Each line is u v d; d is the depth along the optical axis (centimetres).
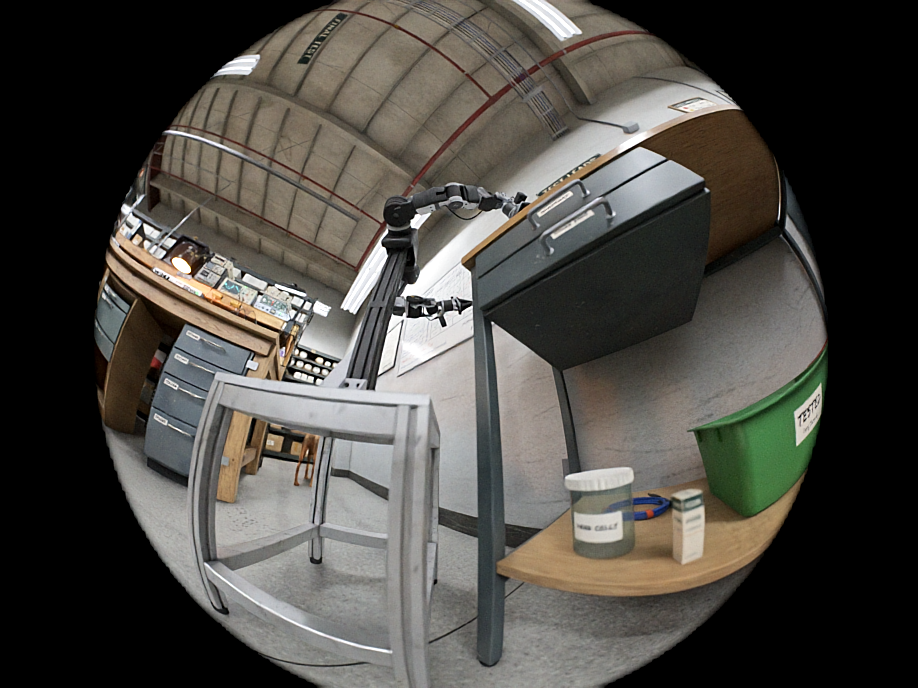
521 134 183.6
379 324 52.2
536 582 15.4
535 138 175.9
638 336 46.8
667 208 18.1
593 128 105.0
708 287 40.2
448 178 242.2
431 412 26.9
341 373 44.1
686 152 17.5
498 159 216.4
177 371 43.3
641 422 48.1
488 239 47.0
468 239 187.1
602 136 95.1
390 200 59.9
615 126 86.6
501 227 44.7
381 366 231.1
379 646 7.7
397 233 67.9
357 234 314.1
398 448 20.5
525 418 79.8
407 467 20.1
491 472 26.9
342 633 8.1
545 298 36.1
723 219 25.5
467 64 108.3
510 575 17.9
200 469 13.6
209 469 15.4
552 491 59.5
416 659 6.8
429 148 203.7
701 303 41.8
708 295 40.0
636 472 43.3
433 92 139.5
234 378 21.8
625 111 80.1
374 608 22.7
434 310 87.7
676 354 45.7
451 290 168.7
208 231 213.4
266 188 202.6
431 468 53.6
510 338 102.5
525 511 62.6
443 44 83.7
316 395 22.5
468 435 98.7
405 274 85.7
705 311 40.4
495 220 162.2
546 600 25.7
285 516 58.0
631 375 55.4
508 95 140.8
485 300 39.7
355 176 226.2
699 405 36.1
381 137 183.9
